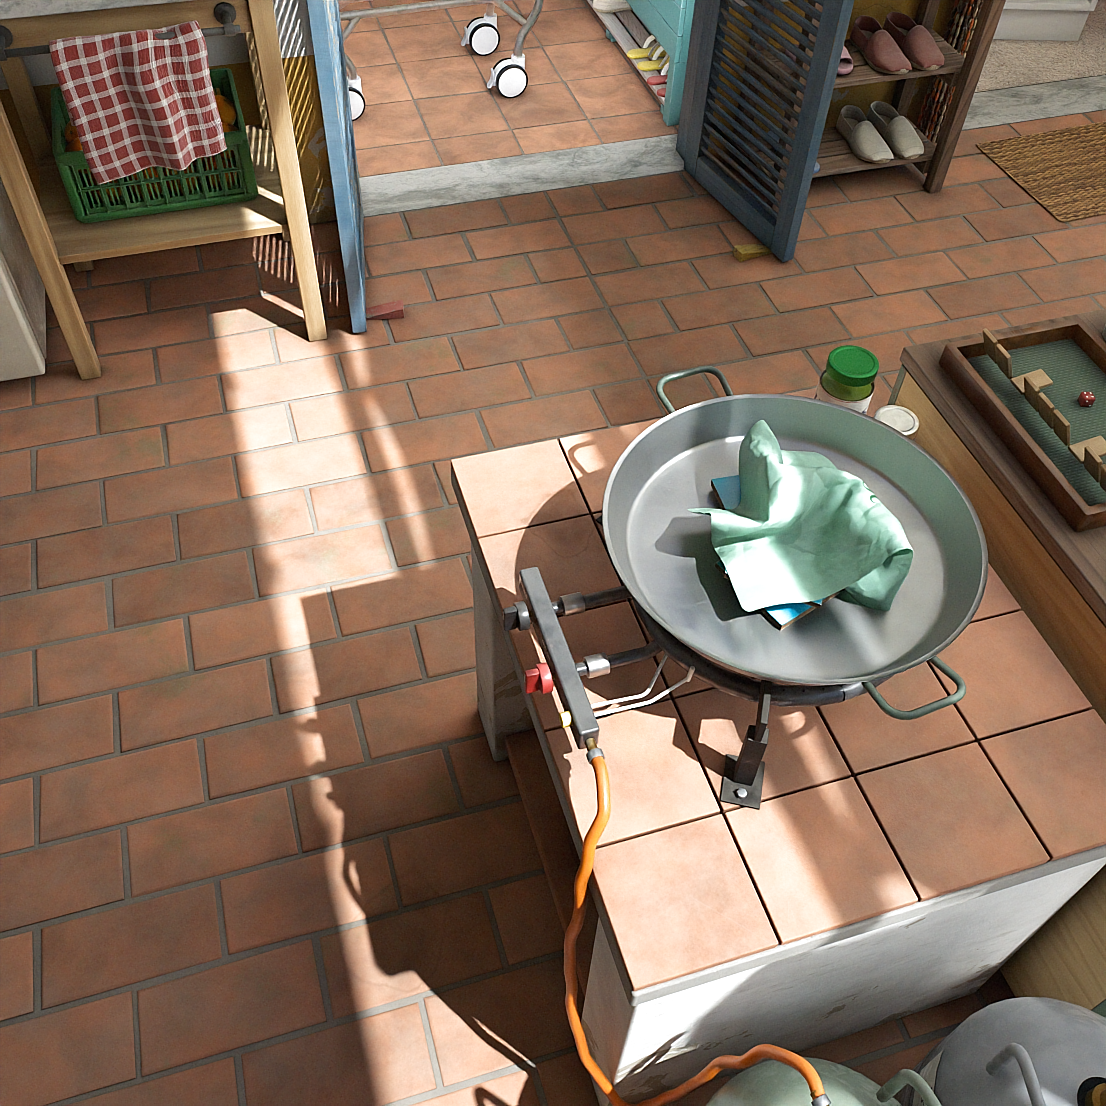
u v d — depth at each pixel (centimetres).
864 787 120.7
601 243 295.4
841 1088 119.9
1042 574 134.8
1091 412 144.7
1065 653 133.7
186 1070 159.3
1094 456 131.4
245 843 182.0
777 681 111.2
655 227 301.1
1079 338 153.2
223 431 244.6
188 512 228.8
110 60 197.1
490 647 166.1
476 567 162.4
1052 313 281.2
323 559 221.8
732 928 110.1
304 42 260.5
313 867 179.6
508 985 168.2
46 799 186.1
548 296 279.6
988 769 122.6
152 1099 156.5
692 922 110.3
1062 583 131.5
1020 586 139.5
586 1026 153.2
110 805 185.7
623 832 116.4
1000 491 139.5
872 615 118.8
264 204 246.4
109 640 207.4
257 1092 157.6
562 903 167.6
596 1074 139.2
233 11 203.8
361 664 205.5
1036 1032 123.8
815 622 118.0
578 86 350.5
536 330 270.9
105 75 198.2
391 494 233.8
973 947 144.6
